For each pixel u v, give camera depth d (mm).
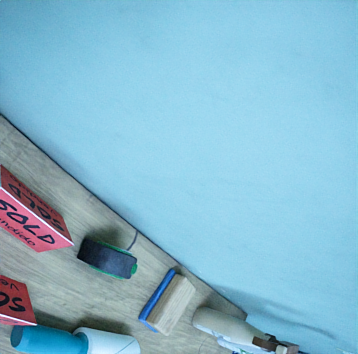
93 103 233
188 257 531
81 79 211
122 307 500
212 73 155
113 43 166
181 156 243
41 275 394
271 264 369
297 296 449
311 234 255
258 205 254
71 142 322
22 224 339
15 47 211
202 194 285
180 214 359
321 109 141
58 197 409
